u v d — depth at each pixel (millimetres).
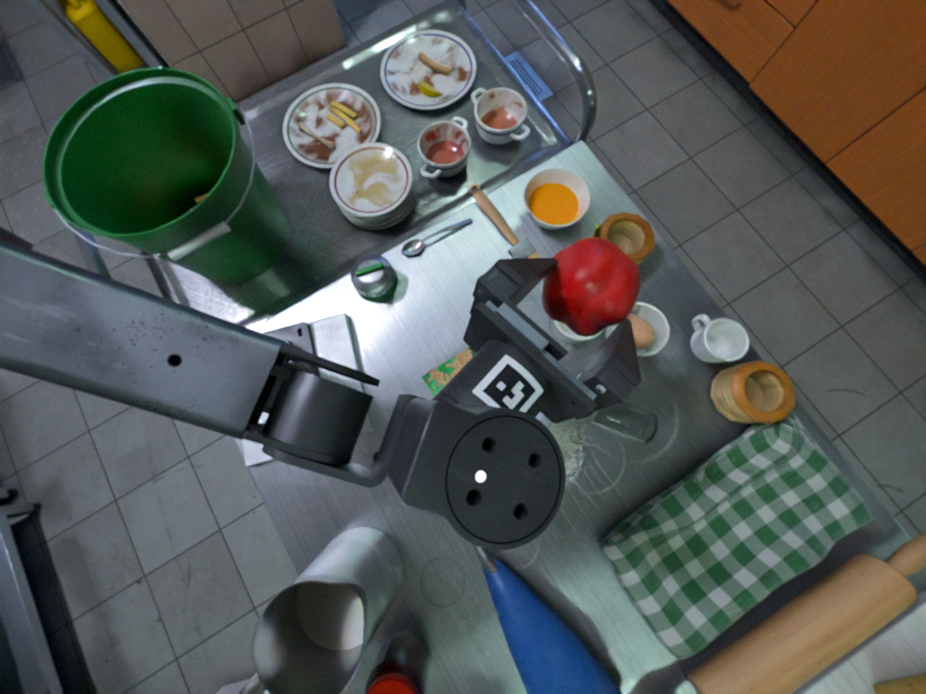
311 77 857
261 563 1377
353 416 229
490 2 1895
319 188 802
